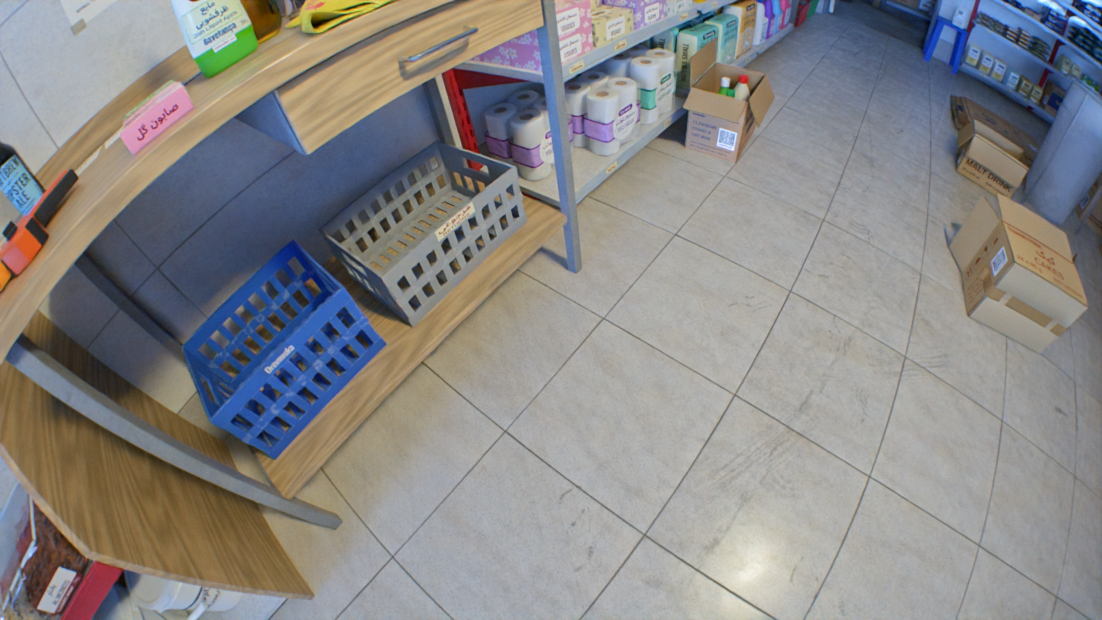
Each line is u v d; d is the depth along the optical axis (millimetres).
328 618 745
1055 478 657
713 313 1116
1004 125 1579
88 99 392
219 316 746
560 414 997
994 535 643
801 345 1029
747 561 757
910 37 2758
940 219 1258
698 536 803
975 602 570
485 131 1331
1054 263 751
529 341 1124
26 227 208
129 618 445
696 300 1146
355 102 466
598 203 1417
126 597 474
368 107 485
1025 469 705
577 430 970
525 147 1184
